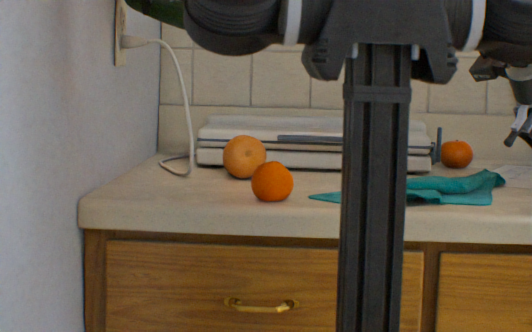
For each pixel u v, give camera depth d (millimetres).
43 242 1170
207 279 1333
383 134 1057
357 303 1084
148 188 1443
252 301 1333
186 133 1918
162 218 1314
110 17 1484
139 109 1741
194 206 1314
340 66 1019
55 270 1226
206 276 1333
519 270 1307
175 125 1918
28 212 1107
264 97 1917
